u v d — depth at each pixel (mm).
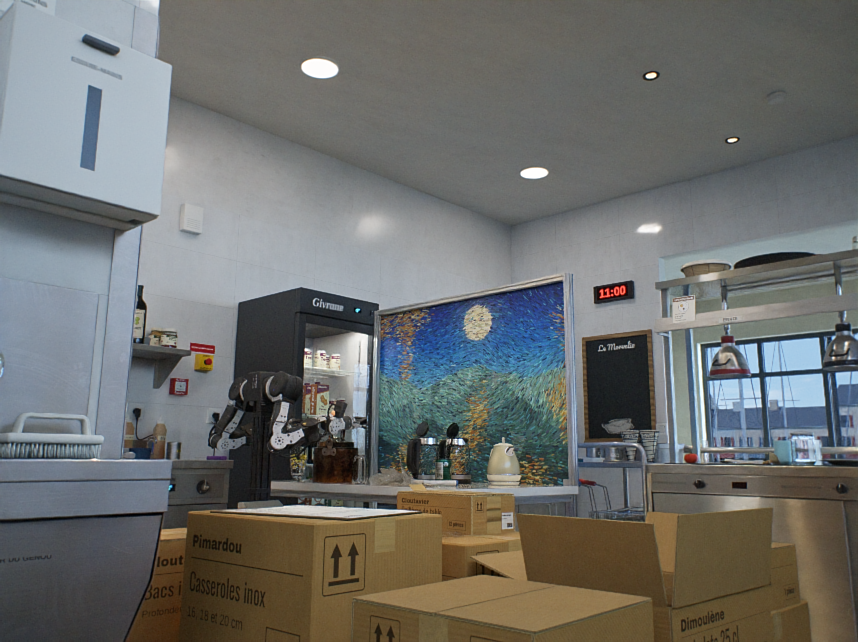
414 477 3296
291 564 1175
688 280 3440
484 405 3689
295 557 1171
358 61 3988
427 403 3968
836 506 2737
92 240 1383
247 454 4196
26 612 975
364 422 2961
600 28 3669
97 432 1343
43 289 1298
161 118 1369
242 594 1248
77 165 1246
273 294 4253
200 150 4471
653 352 5576
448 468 3160
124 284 1413
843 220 4810
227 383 4401
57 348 1302
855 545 2699
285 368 4067
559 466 3333
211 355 4286
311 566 1142
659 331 3402
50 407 1282
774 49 3848
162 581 1465
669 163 5302
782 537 2846
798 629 1688
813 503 2790
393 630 971
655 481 3222
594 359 5899
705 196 5476
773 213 5120
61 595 996
